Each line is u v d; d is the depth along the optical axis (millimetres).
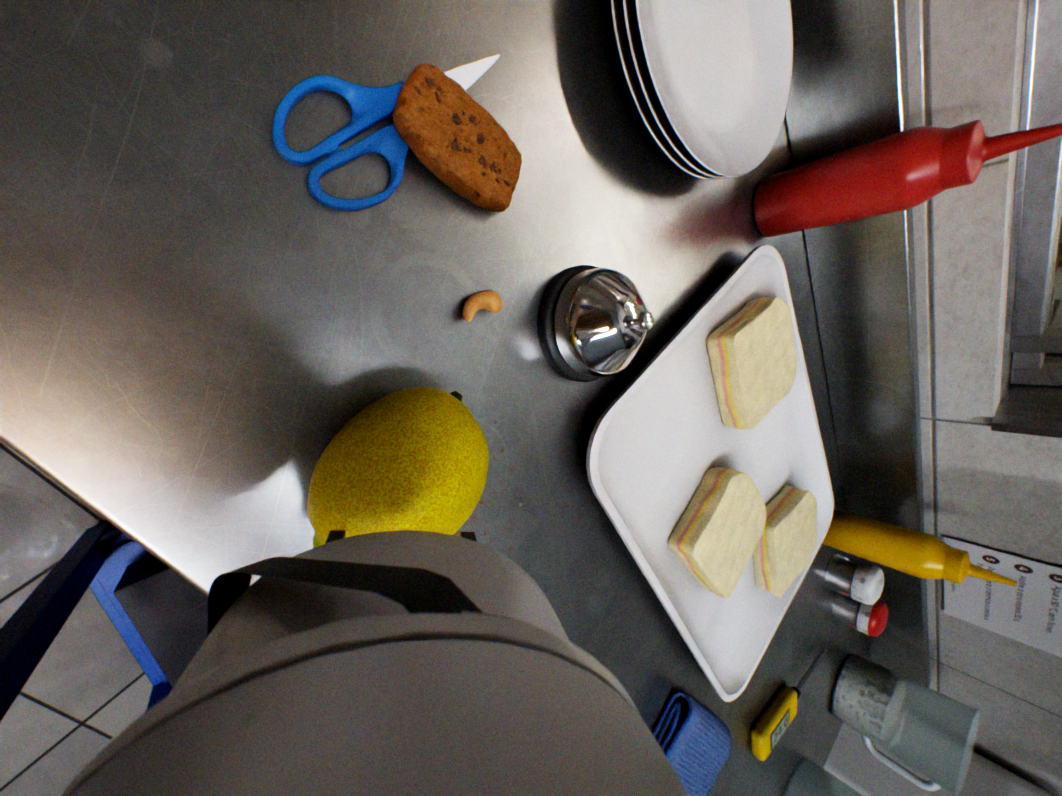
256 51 176
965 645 701
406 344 228
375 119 199
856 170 333
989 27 316
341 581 57
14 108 141
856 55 357
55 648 814
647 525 367
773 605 526
